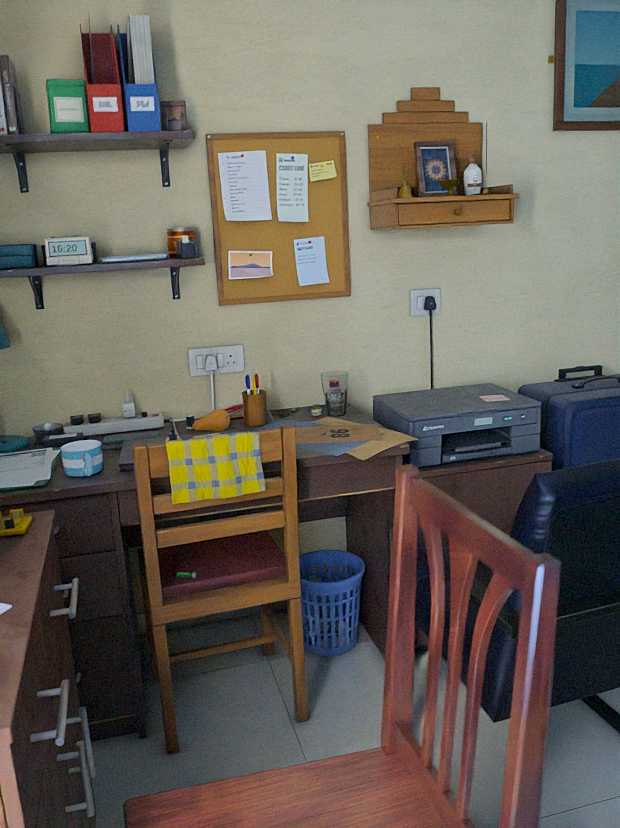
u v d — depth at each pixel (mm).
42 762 1043
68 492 1782
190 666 2341
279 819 1130
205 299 2356
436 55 2371
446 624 1684
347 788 1187
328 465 1972
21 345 2245
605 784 1762
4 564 1252
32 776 956
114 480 1816
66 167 2167
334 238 2409
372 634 2423
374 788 1184
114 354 2321
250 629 2543
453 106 2410
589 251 2668
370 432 2109
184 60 2185
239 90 2243
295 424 2243
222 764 1899
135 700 1980
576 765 1830
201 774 1867
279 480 1850
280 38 2239
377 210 2359
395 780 1198
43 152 2140
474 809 1710
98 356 2310
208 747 1965
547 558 828
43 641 1188
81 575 1866
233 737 2000
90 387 2325
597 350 2768
